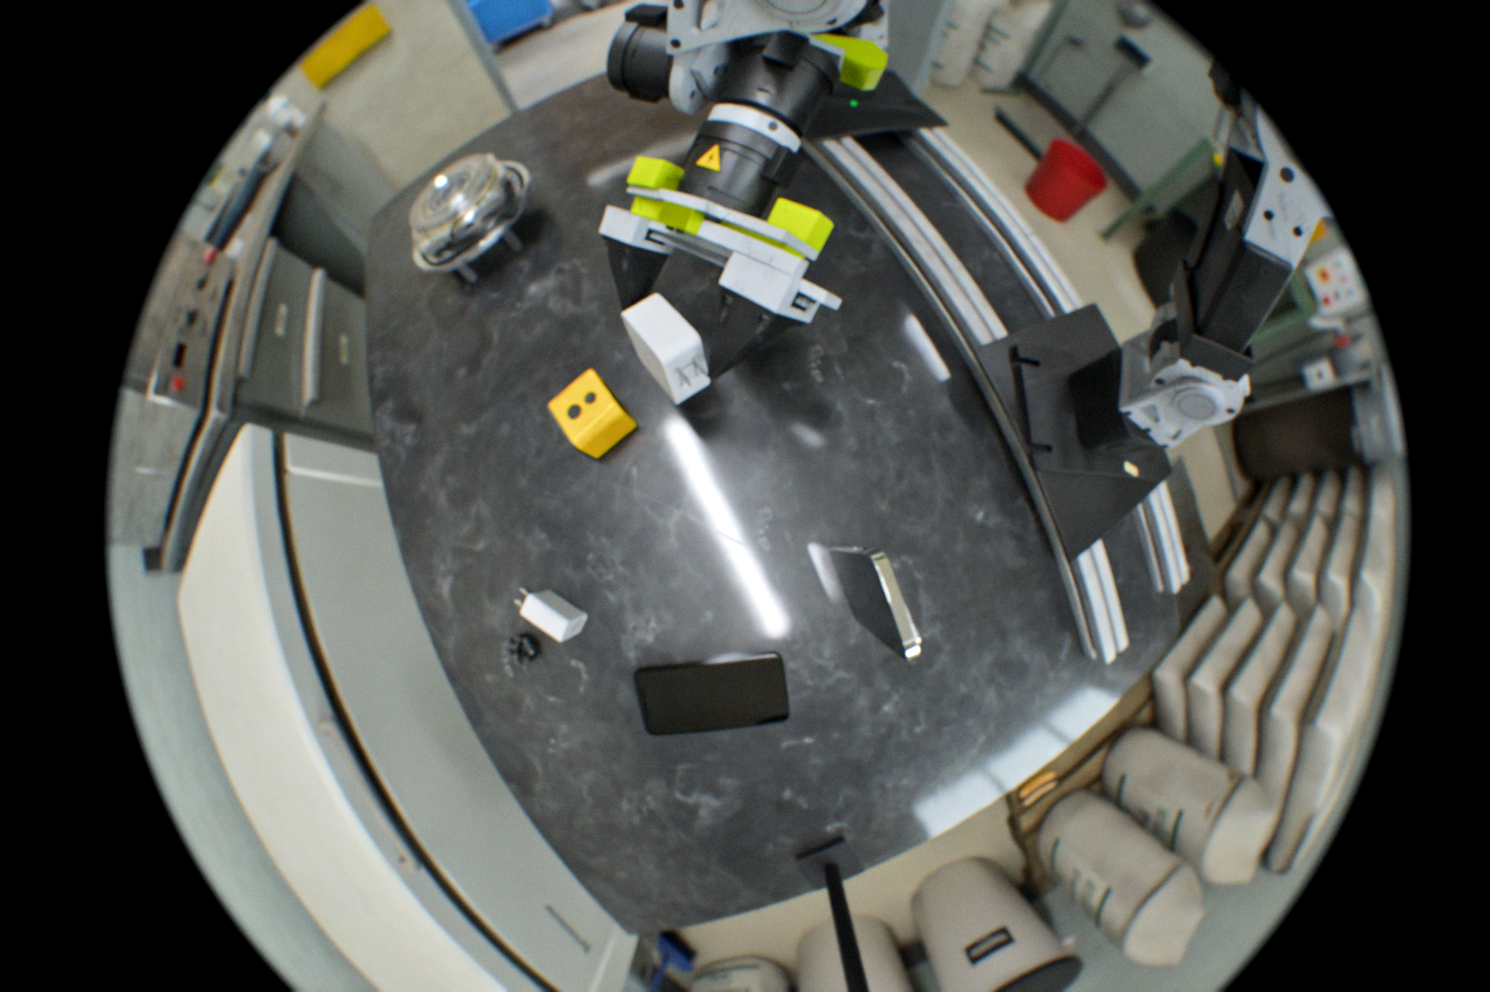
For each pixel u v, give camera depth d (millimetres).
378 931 196
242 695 207
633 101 385
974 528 363
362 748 281
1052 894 892
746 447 366
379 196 685
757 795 354
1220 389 150
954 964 640
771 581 362
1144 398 213
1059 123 1165
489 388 368
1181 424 203
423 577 362
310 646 277
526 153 382
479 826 376
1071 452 309
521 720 357
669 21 91
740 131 151
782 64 124
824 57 122
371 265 378
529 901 356
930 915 882
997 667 358
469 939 230
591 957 359
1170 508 323
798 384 368
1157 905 348
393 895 201
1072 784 917
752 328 203
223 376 211
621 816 353
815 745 356
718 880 350
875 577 226
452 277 374
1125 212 924
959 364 369
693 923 347
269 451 263
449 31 396
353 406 562
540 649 359
